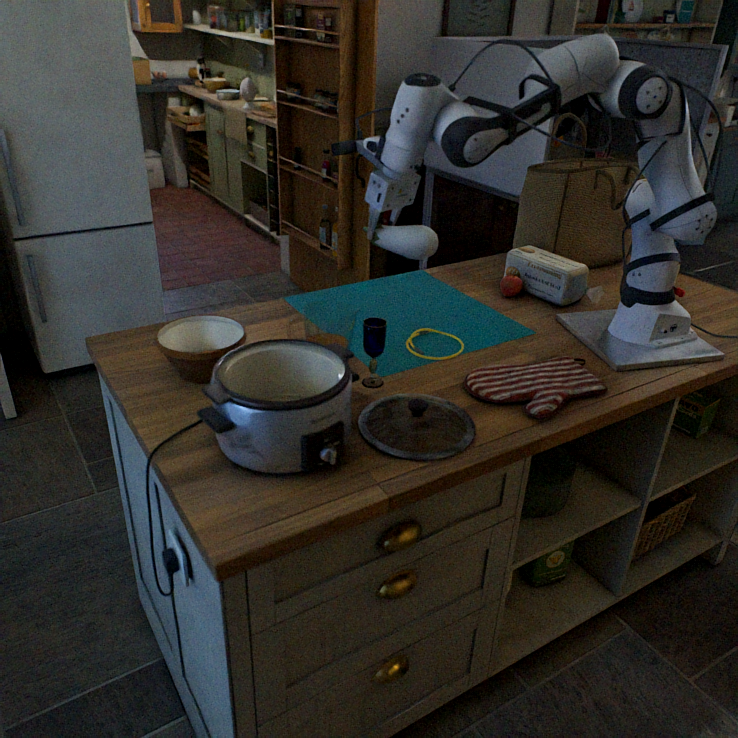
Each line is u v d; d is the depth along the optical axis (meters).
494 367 1.590
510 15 4.499
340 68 3.243
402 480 1.251
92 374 3.344
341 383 1.231
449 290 2.062
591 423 1.467
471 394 1.530
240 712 1.294
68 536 2.369
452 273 2.191
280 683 1.322
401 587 1.363
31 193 2.855
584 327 1.822
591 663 1.990
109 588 2.173
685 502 2.197
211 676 1.411
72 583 2.187
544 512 1.778
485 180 3.415
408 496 1.237
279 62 3.750
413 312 1.911
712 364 1.696
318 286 4.166
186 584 1.334
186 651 1.620
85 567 2.247
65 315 3.146
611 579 2.034
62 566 2.249
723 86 5.951
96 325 3.244
